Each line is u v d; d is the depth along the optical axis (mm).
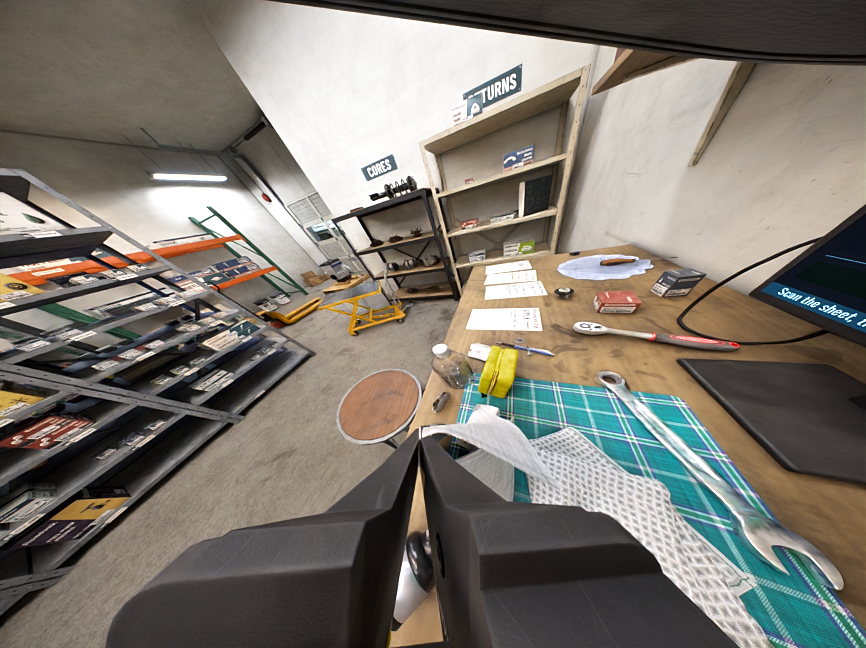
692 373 306
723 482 203
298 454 1164
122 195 2985
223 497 1054
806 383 257
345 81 1396
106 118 2498
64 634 753
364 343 2097
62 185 2581
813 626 141
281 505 951
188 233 3600
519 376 389
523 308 595
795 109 356
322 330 2681
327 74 1389
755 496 196
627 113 834
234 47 1387
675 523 190
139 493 1115
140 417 1340
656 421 262
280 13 1222
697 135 536
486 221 1897
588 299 554
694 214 549
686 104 566
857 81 293
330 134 1672
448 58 1213
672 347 361
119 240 2955
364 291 1965
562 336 455
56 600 849
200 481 1170
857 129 294
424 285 2879
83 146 2715
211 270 3448
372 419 617
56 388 914
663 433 250
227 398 1703
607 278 620
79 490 1033
